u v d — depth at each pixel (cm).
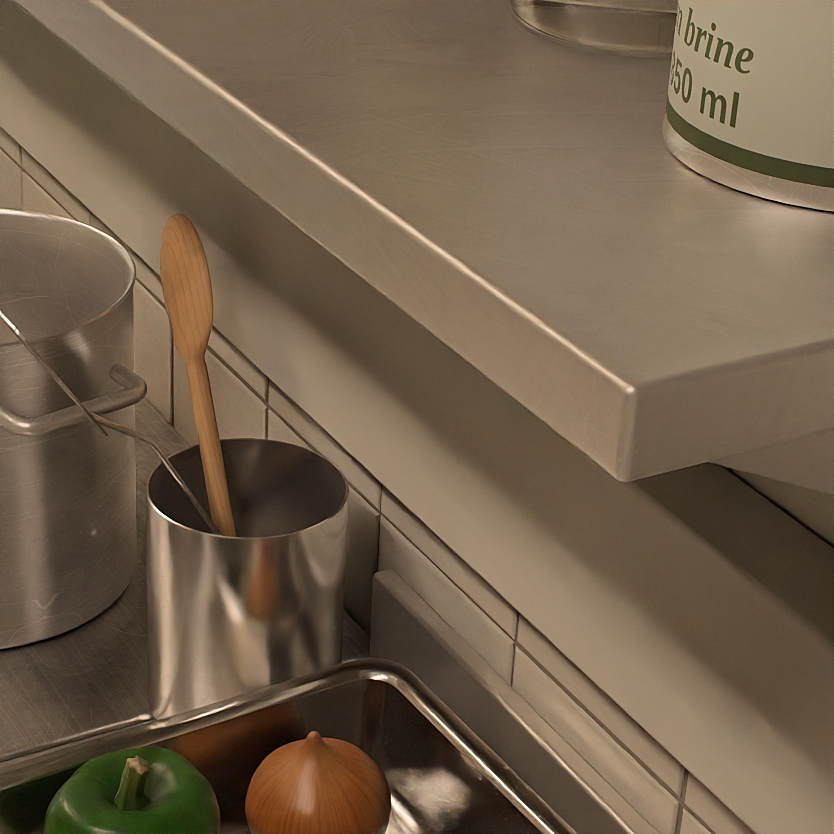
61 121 141.1
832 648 78.2
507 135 58.6
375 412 107.8
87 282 128.8
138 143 129.5
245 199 117.0
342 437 111.9
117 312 118.3
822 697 79.2
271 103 59.9
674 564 86.2
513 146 57.8
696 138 56.4
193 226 115.7
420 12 68.6
